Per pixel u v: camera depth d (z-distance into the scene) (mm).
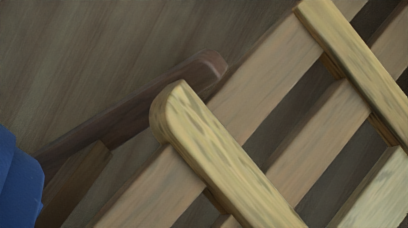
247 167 119
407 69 147
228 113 121
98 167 126
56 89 150
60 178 125
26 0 147
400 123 131
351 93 130
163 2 146
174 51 148
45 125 152
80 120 151
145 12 146
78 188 122
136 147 152
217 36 147
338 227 126
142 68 149
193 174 117
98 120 127
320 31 128
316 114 127
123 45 148
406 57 136
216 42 147
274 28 127
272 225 119
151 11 146
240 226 119
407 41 136
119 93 150
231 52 148
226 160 117
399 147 132
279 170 123
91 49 148
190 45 148
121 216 112
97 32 147
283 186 123
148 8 146
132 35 147
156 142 152
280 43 126
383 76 131
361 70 130
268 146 151
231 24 147
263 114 123
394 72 134
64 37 148
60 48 148
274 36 126
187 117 116
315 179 125
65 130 152
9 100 151
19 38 148
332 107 128
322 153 126
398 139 132
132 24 147
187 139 116
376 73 131
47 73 149
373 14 145
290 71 126
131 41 148
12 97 151
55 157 132
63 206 120
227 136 118
